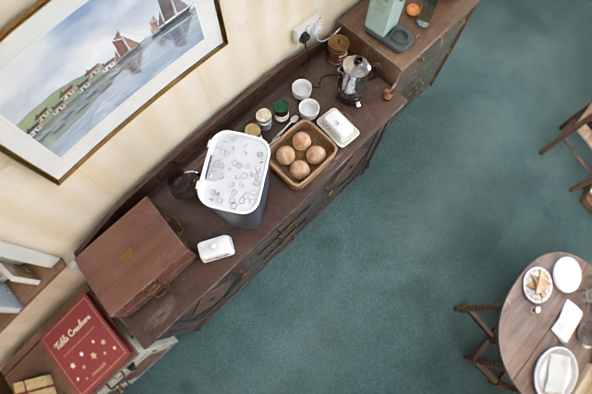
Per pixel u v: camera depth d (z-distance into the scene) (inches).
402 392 80.66
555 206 95.07
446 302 87.44
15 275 45.74
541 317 59.12
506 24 116.69
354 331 85.66
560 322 57.79
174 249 49.90
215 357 83.73
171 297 53.68
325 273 90.21
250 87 62.65
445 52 83.70
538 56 112.39
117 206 54.30
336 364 83.19
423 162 99.40
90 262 49.18
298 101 64.11
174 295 53.78
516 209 94.93
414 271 90.09
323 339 85.14
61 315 59.04
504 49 112.82
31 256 46.20
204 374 82.37
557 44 114.67
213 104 57.87
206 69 49.84
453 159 99.69
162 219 51.25
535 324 58.76
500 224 93.64
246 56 54.76
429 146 100.93
